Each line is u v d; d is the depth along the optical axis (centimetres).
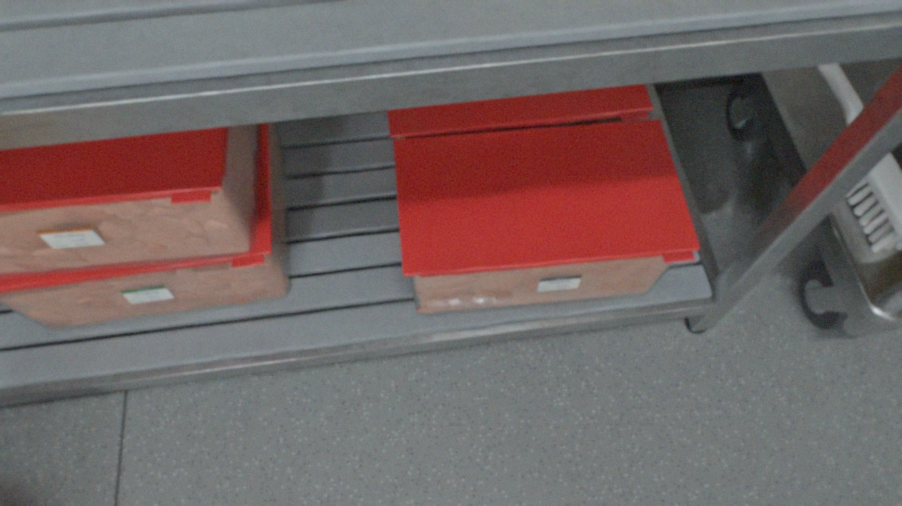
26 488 86.4
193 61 39.3
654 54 42.2
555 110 81.7
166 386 92.8
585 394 92.9
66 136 41.3
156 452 88.6
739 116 108.9
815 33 42.6
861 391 93.4
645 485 87.3
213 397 92.2
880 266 81.5
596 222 74.3
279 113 42.2
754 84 100.0
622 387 93.4
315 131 99.0
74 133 41.2
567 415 91.5
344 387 93.0
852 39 43.6
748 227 105.7
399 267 88.6
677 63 43.3
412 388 93.0
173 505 85.6
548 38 41.1
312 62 40.2
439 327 84.7
